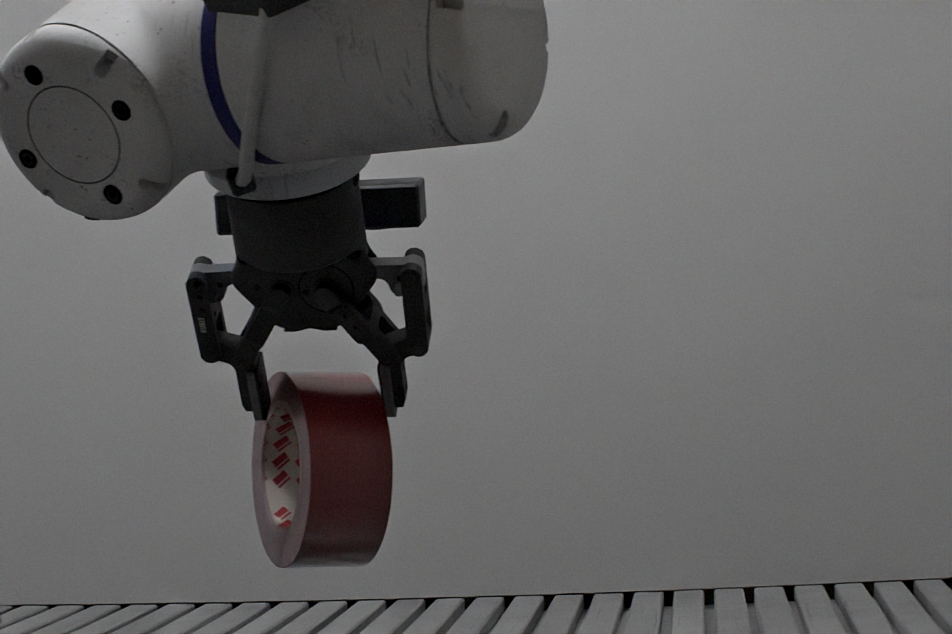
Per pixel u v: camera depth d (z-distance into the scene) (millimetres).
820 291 1506
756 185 1512
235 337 1163
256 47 829
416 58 813
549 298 1532
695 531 1518
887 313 1500
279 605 1536
